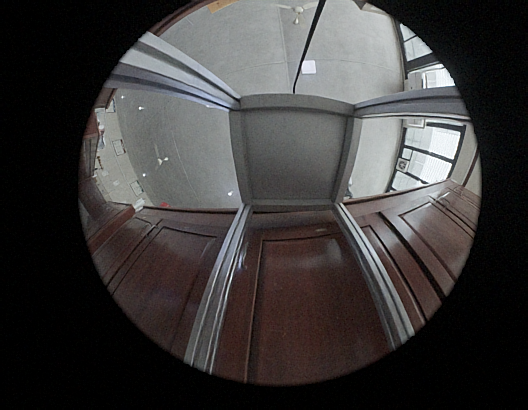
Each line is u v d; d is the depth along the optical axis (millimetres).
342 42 835
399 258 156
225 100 144
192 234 343
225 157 2451
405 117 92
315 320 107
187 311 97
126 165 2032
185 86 62
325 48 1025
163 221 392
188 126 1978
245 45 1103
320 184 365
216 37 860
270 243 313
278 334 88
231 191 2938
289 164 330
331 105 208
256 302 156
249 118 261
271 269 232
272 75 1536
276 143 298
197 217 455
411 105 63
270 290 180
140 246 213
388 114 116
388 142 1655
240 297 162
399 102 84
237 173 306
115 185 1478
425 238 150
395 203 370
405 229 224
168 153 2292
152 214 461
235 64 1347
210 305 93
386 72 880
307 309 132
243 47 1128
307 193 384
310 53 1165
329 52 1059
